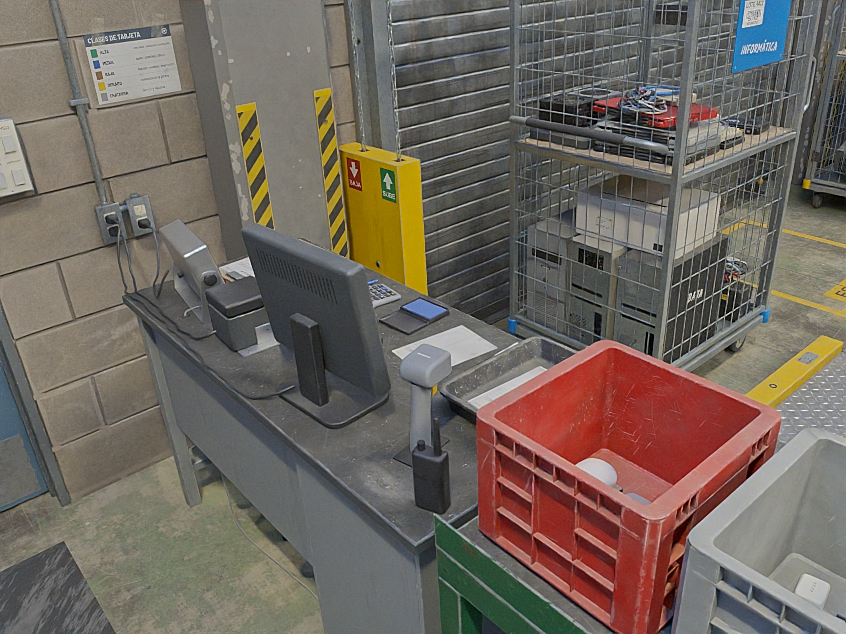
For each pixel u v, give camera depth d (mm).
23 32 1892
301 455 1387
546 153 2556
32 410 2228
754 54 2243
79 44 1989
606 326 2627
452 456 1336
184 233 1889
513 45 2501
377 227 2576
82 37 1994
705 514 892
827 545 968
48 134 2013
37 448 2352
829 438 916
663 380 1092
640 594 865
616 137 2214
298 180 2342
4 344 2112
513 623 992
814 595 920
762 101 4463
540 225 2823
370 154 2514
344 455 1354
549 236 2753
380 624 1426
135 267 2301
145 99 2153
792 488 911
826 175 4521
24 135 1975
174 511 2355
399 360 1649
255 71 2127
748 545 868
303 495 1511
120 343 2352
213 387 1814
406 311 1841
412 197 2455
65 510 2383
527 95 3103
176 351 1960
